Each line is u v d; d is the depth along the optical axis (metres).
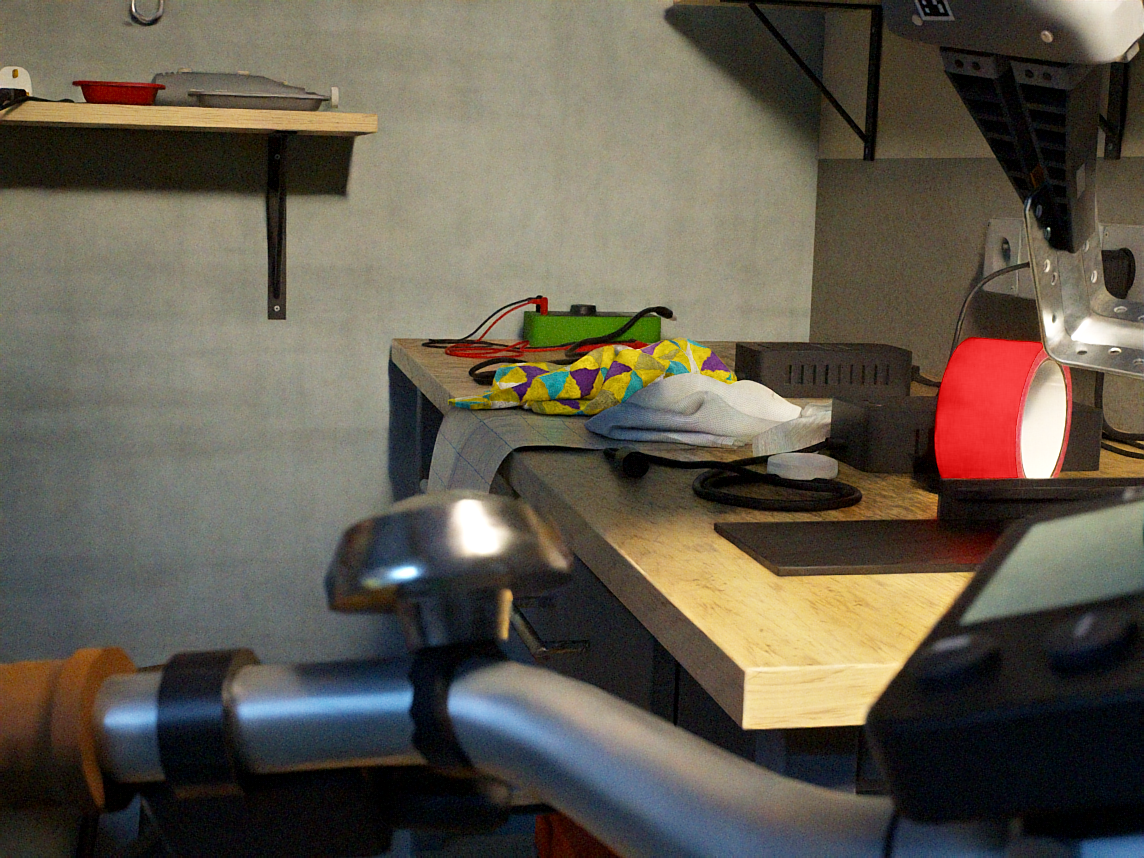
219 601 2.265
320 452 2.262
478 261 2.267
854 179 2.213
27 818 2.257
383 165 2.220
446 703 0.331
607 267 2.305
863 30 2.181
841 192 2.258
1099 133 1.606
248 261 2.203
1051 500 1.102
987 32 0.740
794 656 0.787
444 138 2.232
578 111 2.263
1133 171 1.548
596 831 0.315
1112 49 0.704
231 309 2.208
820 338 2.338
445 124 2.229
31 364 2.166
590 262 2.299
